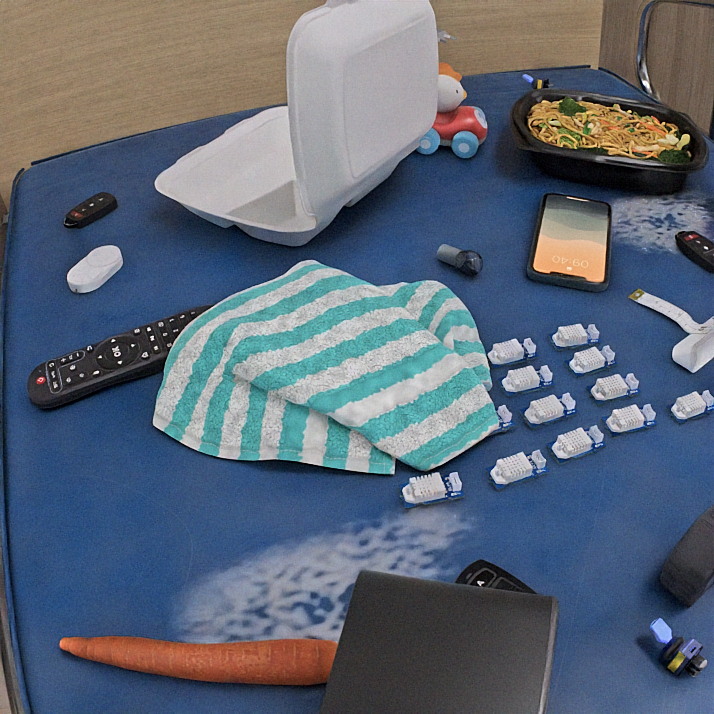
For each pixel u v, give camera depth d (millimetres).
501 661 292
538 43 1133
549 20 1110
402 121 683
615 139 803
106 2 875
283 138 877
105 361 589
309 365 533
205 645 403
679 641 389
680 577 412
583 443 523
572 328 612
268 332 551
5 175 977
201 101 1022
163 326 616
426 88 700
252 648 398
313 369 531
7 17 827
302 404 519
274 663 390
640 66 1088
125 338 608
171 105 1009
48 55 891
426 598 317
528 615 308
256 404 541
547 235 714
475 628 305
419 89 689
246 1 946
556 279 665
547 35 1128
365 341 554
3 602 585
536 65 1159
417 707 279
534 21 1104
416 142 769
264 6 960
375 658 296
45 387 574
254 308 576
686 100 1465
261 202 737
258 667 391
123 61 941
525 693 280
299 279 598
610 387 561
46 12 848
